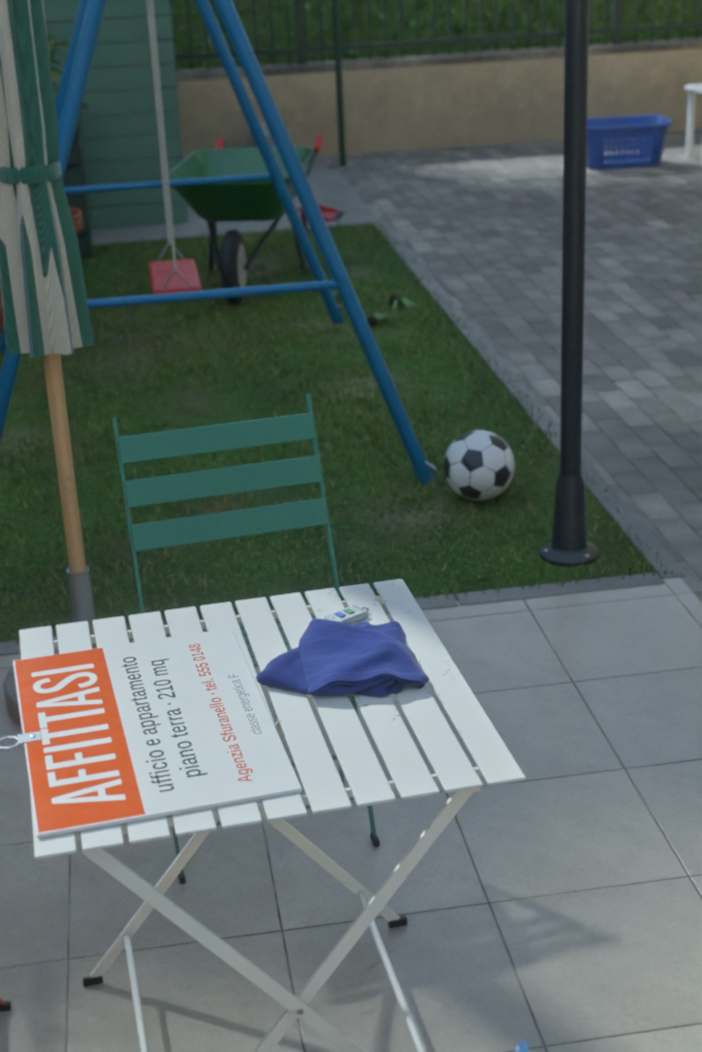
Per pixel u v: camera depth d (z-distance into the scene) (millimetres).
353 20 10404
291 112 10483
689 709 3610
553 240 8026
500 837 3172
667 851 3104
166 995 2771
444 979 2778
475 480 4713
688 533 4534
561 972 2782
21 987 2808
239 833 3225
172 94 8533
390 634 2466
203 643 2471
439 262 7695
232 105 10406
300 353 6367
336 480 5042
